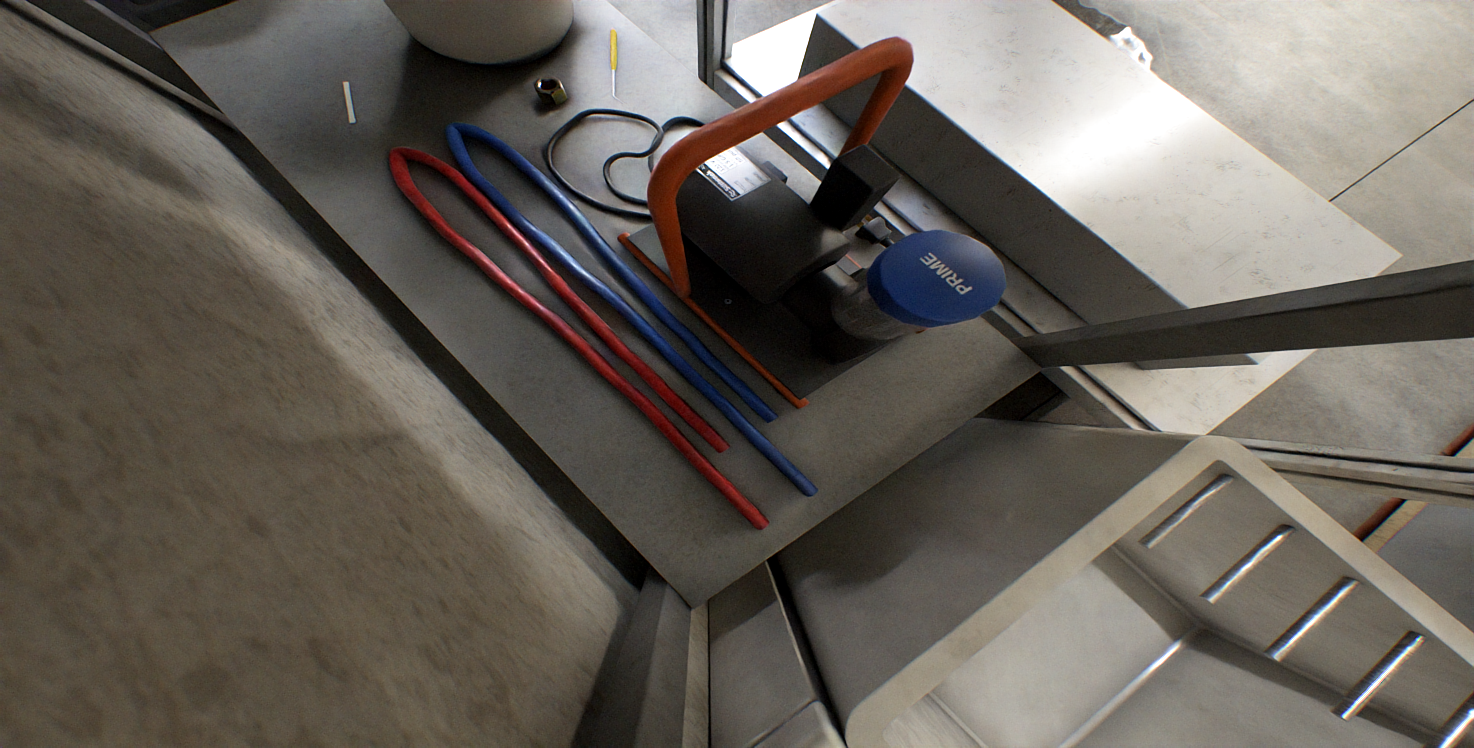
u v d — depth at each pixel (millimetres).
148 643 132
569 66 446
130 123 362
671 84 448
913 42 439
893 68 187
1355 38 811
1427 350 667
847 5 446
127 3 459
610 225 407
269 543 181
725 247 289
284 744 137
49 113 293
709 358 367
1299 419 629
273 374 260
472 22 378
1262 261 401
